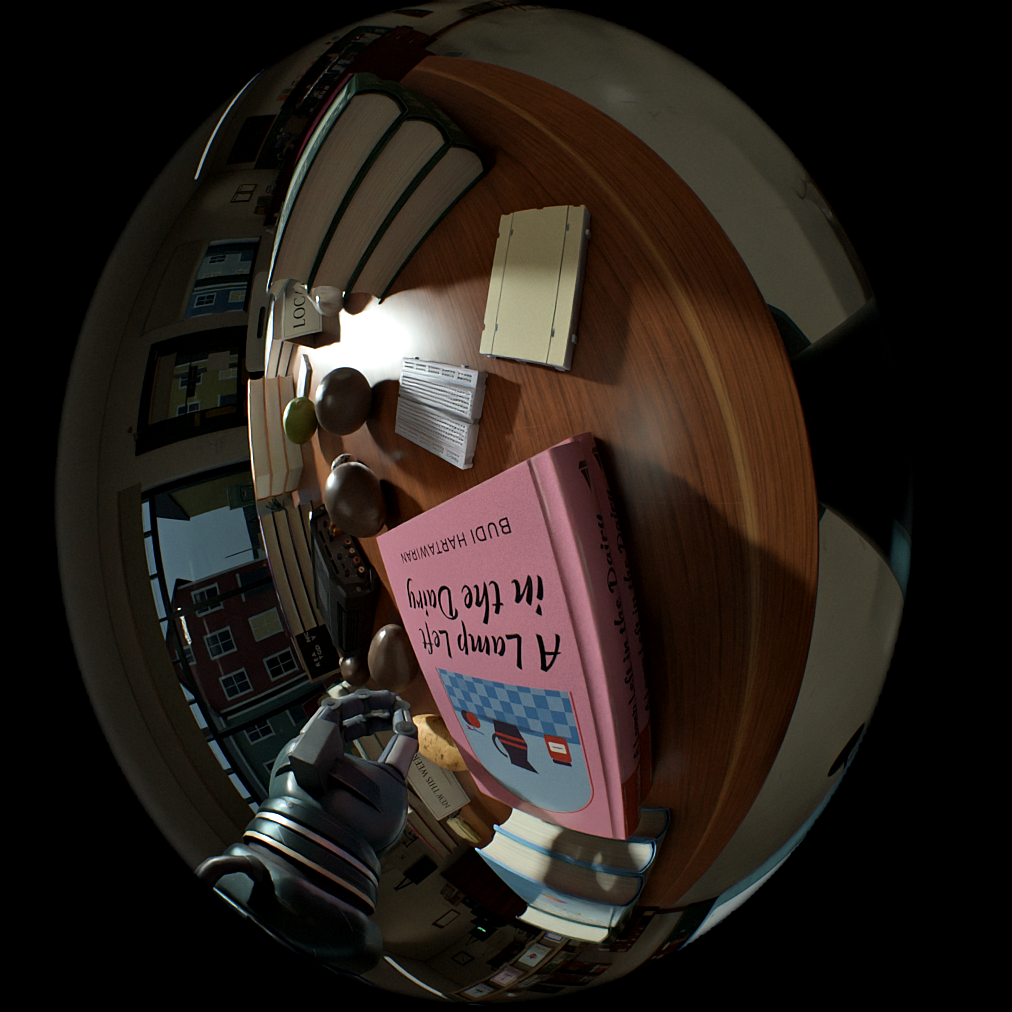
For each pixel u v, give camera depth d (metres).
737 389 0.073
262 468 0.420
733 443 0.079
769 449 0.067
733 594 0.085
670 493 0.103
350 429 0.229
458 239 0.148
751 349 0.063
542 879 0.093
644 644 0.120
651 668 0.118
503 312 0.131
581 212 0.088
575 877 0.085
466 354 0.164
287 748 0.082
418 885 1.359
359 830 0.057
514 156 0.103
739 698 0.079
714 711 0.090
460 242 0.148
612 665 0.082
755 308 0.056
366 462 0.278
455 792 0.315
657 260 0.081
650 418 0.104
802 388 0.177
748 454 0.075
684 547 0.102
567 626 0.090
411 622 0.164
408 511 0.237
